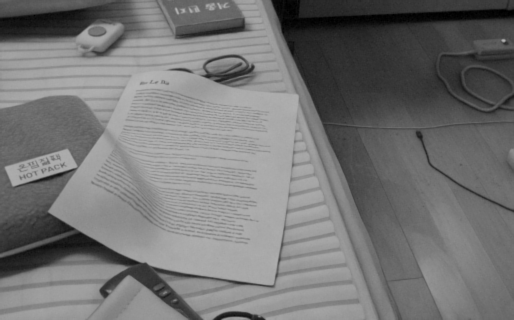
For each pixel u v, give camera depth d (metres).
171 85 0.808
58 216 0.608
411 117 1.732
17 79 0.838
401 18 2.132
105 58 0.879
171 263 0.616
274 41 0.927
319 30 2.055
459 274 1.338
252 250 0.632
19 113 0.710
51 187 0.628
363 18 2.123
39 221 0.606
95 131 0.695
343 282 0.612
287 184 0.706
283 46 0.960
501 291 1.309
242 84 0.848
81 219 0.616
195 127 0.774
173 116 0.786
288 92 0.836
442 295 1.296
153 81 0.813
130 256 0.613
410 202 1.490
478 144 1.657
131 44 0.910
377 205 1.479
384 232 1.418
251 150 0.746
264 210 0.675
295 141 0.765
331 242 0.647
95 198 0.627
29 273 0.605
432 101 1.790
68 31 0.929
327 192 0.699
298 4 1.666
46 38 0.912
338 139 1.652
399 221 1.444
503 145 1.658
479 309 1.274
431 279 1.325
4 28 0.929
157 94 0.799
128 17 0.966
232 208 0.675
